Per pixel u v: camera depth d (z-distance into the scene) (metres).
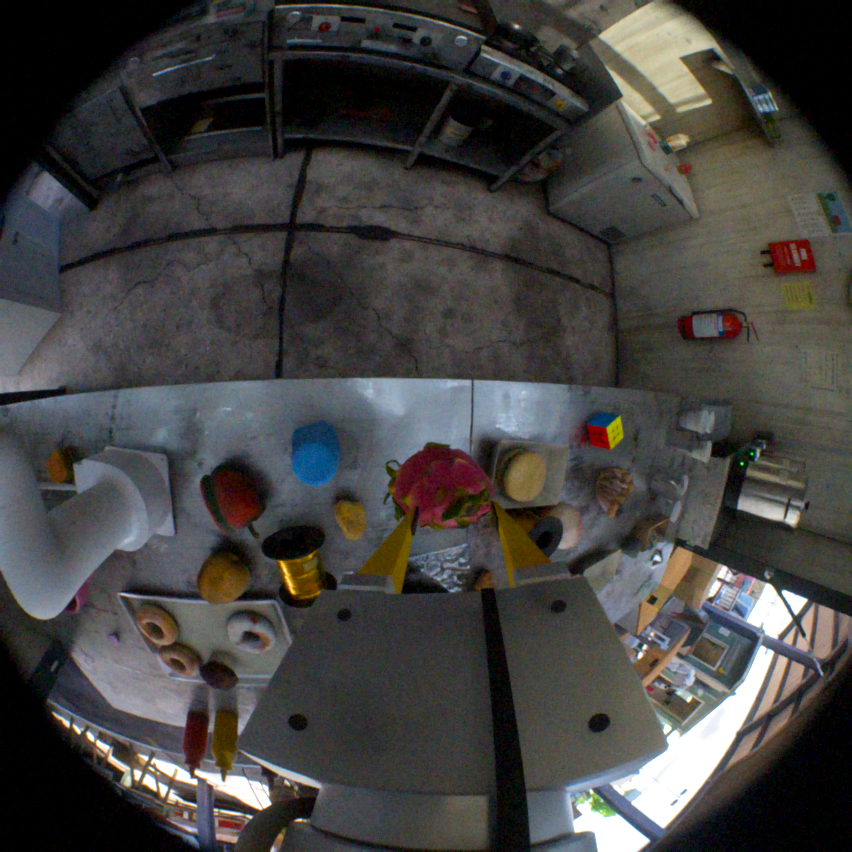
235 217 0.939
